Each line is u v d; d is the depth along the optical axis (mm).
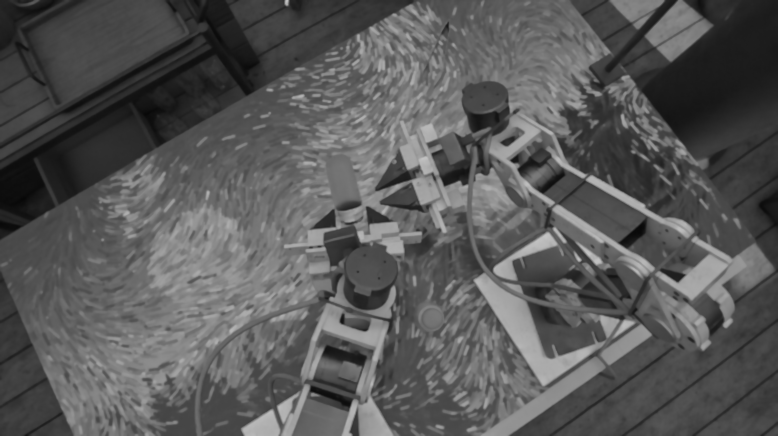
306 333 868
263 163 934
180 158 938
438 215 625
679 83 1414
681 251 473
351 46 985
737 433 1523
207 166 934
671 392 1551
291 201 919
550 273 866
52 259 899
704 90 1317
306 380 472
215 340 867
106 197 923
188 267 894
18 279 891
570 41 984
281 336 868
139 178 930
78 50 928
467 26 992
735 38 1169
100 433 835
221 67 1503
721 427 1527
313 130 948
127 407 844
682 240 460
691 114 1408
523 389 846
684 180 922
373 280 473
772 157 1713
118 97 918
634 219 488
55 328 872
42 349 865
